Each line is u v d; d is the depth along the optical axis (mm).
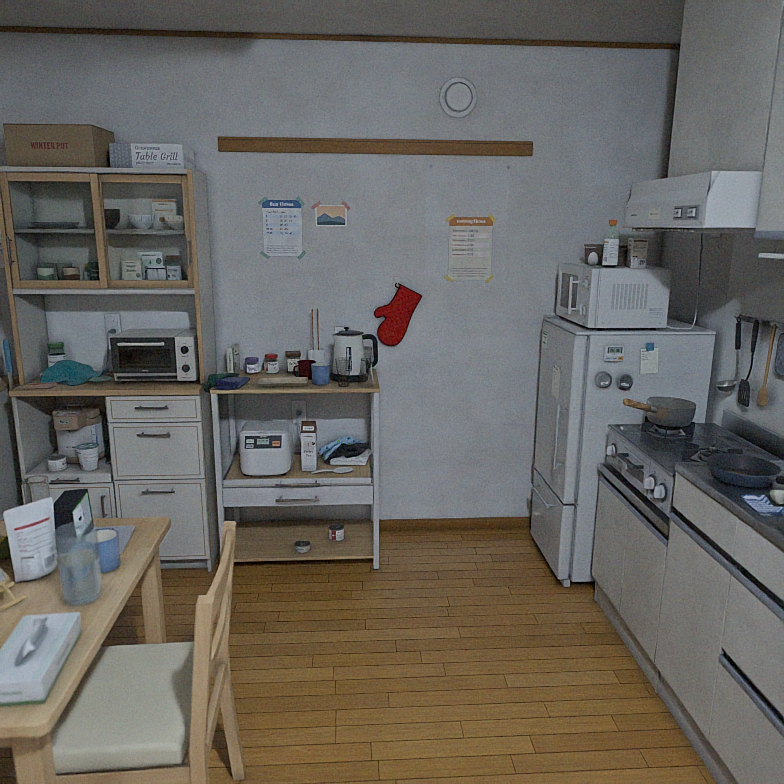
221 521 3082
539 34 2994
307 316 3317
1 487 3060
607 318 2771
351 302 3315
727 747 1880
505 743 2127
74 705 1625
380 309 3304
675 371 2835
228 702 1916
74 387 2959
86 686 1692
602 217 3299
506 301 3365
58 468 3021
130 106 3043
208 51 3011
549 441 3138
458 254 3293
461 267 3309
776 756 1663
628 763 2052
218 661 1883
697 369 2839
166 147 2833
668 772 2019
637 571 2460
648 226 2361
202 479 3040
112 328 3242
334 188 3184
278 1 2580
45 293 2908
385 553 3358
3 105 3007
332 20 2814
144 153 2831
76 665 1380
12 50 2958
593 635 2695
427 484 3566
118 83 3017
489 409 3492
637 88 3169
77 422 3007
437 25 2872
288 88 3068
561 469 2964
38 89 3002
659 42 3108
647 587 2378
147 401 2939
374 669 2478
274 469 3068
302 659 2532
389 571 3183
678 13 2688
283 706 2284
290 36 3010
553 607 2892
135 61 3001
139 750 1501
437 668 2486
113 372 2993
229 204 3170
